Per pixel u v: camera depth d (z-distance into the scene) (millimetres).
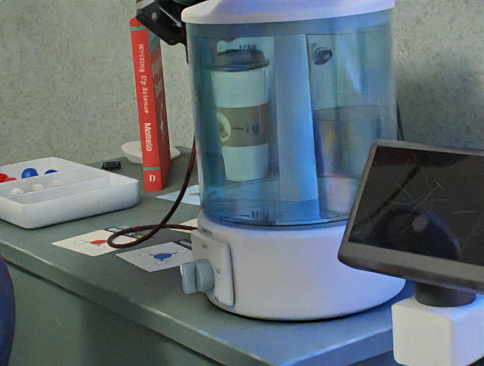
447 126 1309
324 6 884
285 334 921
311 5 886
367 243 617
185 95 1771
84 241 1248
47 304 1232
